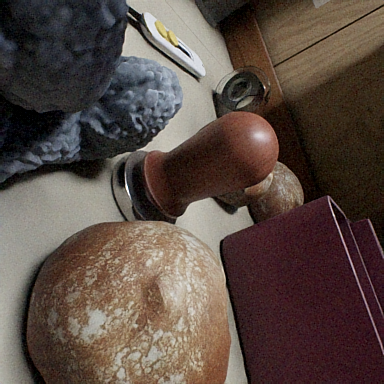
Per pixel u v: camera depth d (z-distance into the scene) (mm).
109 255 118
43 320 112
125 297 110
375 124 480
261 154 163
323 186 505
